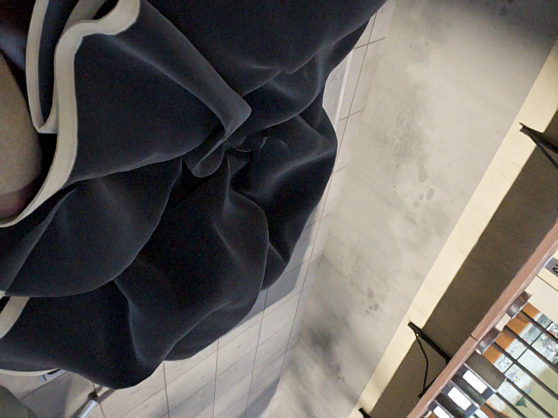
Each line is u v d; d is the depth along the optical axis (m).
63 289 0.163
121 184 0.192
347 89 1.800
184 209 0.209
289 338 3.147
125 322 0.216
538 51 1.390
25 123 0.118
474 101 1.610
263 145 0.240
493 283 1.862
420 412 2.029
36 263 0.162
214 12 0.143
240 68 0.163
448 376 1.801
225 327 0.238
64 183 0.129
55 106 0.124
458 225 1.872
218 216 0.212
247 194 0.273
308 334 3.139
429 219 1.964
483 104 1.590
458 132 1.702
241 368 2.858
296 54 0.161
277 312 2.712
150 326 0.189
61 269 0.161
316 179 0.288
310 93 0.194
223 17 0.144
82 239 0.154
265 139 0.224
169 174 0.207
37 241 0.147
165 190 0.205
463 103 1.643
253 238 0.229
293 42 0.159
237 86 0.172
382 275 2.331
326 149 0.255
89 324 0.201
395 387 2.647
